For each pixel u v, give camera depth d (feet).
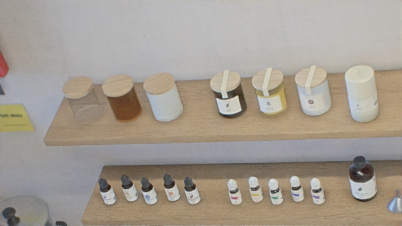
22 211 9.367
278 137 7.650
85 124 8.257
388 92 7.665
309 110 7.633
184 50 8.168
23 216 9.312
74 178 9.622
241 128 7.760
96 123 8.233
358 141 8.488
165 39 8.128
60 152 9.394
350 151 8.591
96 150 9.267
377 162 8.568
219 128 7.822
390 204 8.127
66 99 8.575
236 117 7.873
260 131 7.681
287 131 7.608
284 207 8.431
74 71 8.602
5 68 8.654
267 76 7.646
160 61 8.309
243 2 7.699
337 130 7.483
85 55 8.442
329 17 7.631
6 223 9.292
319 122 7.598
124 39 8.222
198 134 7.828
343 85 7.853
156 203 8.836
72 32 8.289
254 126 7.741
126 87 7.946
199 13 7.864
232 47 8.039
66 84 8.164
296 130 7.592
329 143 8.575
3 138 9.421
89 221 8.891
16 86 8.885
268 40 7.911
